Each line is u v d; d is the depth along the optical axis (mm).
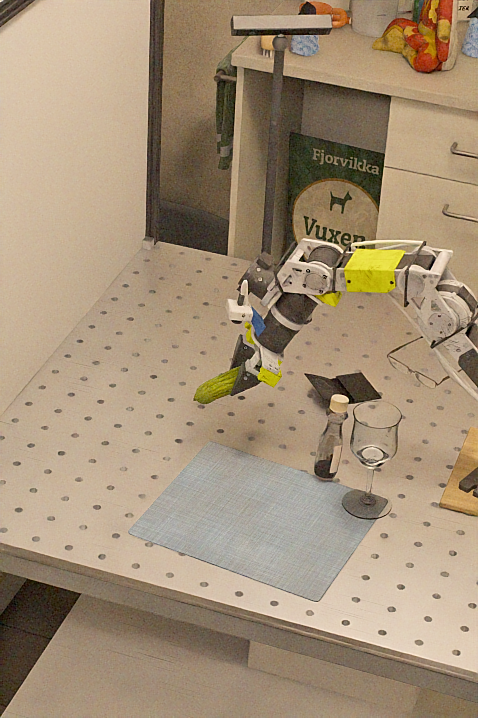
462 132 3465
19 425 2636
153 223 3118
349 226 4021
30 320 2684
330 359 2841
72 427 2638
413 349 2881
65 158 2673
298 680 2899
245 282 2513
